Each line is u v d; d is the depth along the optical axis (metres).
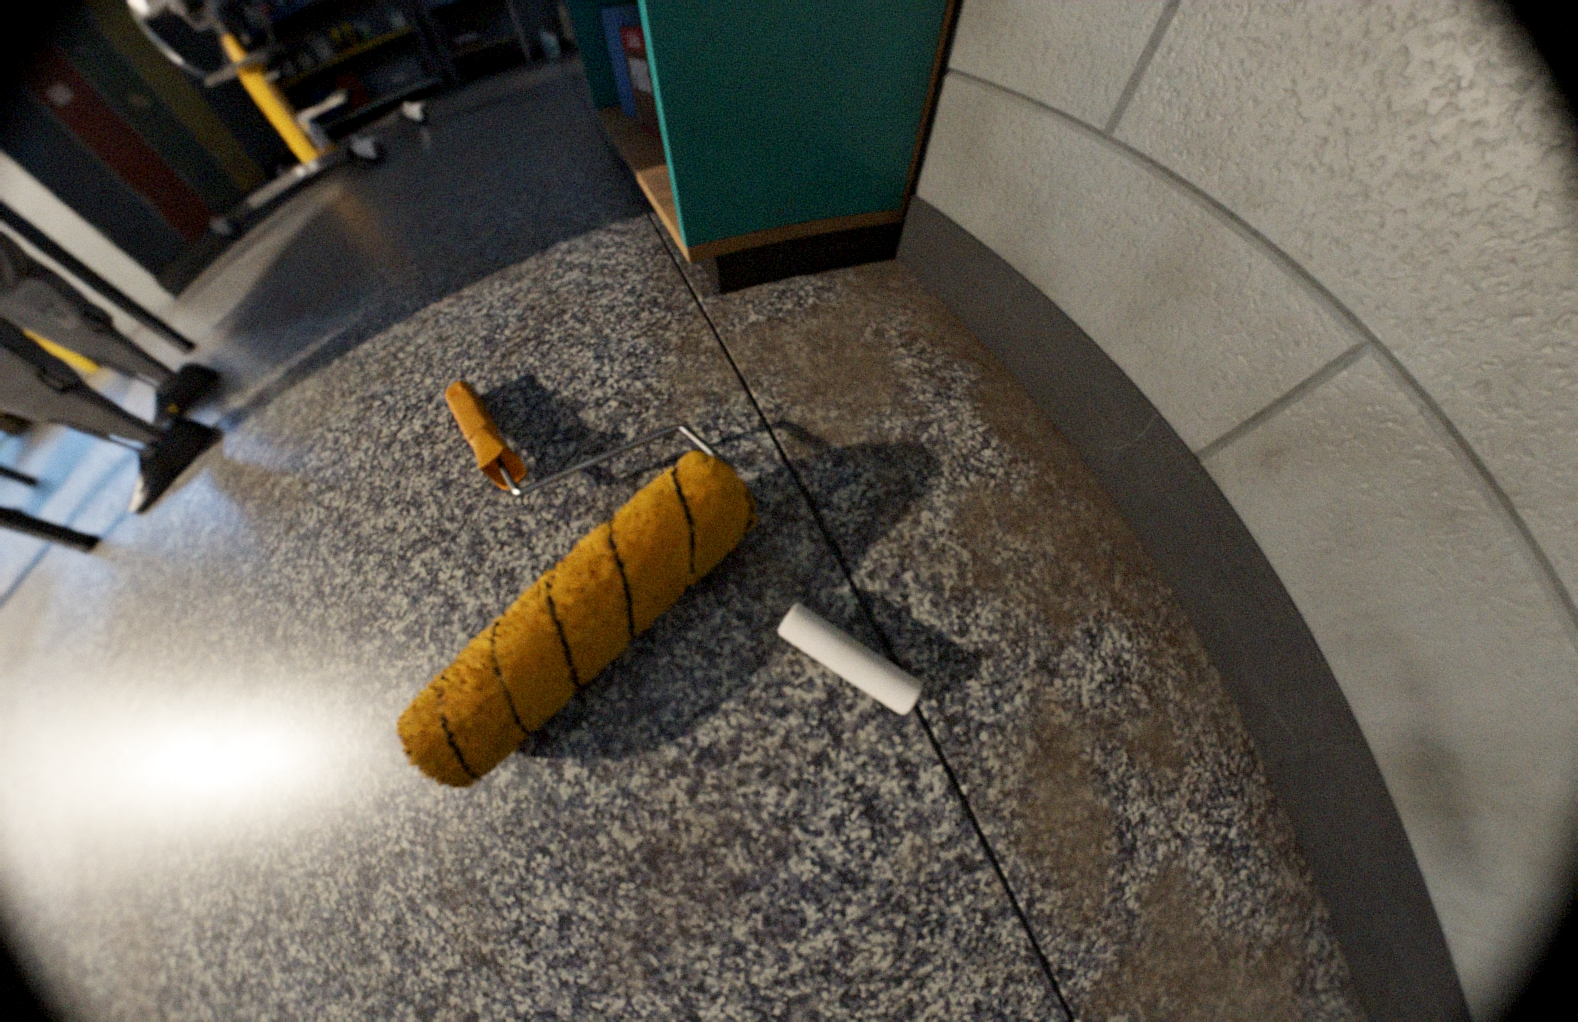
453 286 0.444
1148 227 0.187
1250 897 0.152
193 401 0.380
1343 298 0.105
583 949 0.164
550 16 1.888
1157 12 0.108
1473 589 0.072
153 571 0.244
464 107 1.230
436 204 0.608
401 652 0.238
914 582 0.272
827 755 0.223
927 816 0.205
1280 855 0.162
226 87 0.872
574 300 0.410
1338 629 0.143
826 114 0.265
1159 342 0.216
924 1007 0.150
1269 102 0.093
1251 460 0.182
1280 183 0.108
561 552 0.277
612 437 0.322
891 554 0.281
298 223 0.726
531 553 0.276
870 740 0.227
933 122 0.295
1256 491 0.183
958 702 0.236
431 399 0.348
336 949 0.135
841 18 0.196
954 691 0.239
